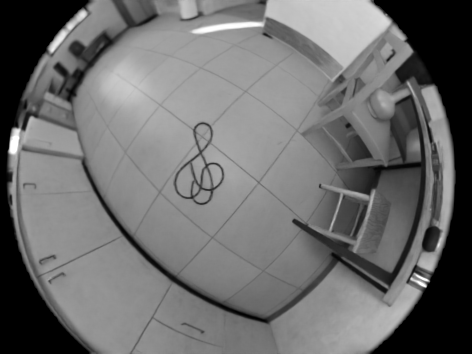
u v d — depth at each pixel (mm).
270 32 782
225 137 789
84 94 818
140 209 774
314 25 410
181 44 823
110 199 775
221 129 791
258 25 838
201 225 772
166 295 512
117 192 777
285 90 802
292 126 794
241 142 788
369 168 785
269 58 814
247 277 759
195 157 775
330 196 778
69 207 361
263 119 793
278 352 292
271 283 757
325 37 451
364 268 178
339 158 787
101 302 173
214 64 809
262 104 797
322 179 781
